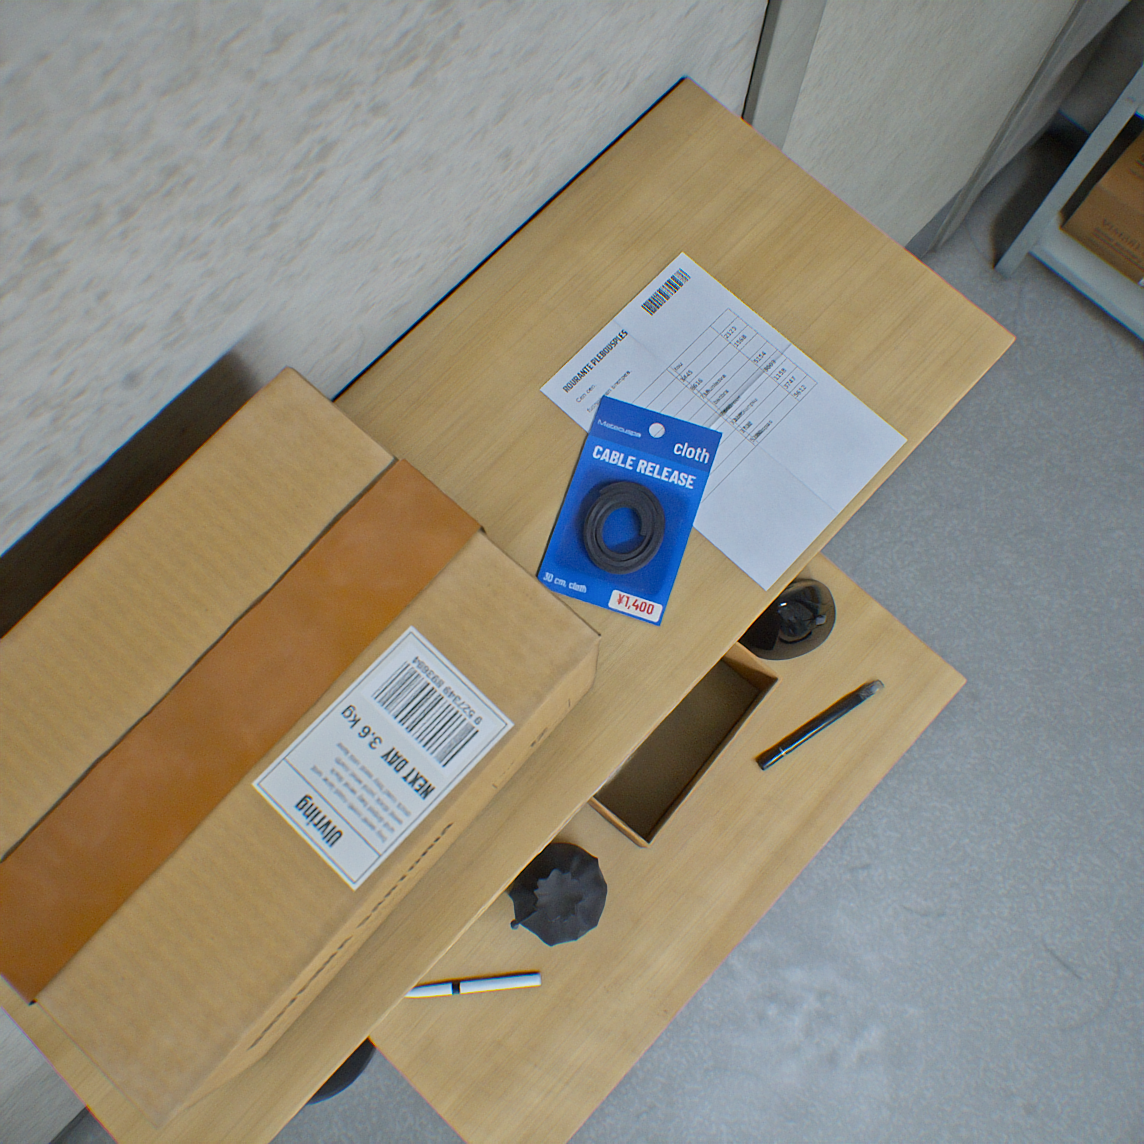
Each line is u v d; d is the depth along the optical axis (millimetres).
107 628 456
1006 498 1991
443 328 644
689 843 1057
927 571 1955
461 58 496
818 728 1076
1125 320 1956
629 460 622
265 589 461
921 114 1265
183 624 457
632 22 593
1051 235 1979
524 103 566
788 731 1085
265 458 475
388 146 501
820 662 1102
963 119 1474
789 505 617
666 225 662
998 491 1994
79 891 428
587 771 580
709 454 623
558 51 555
